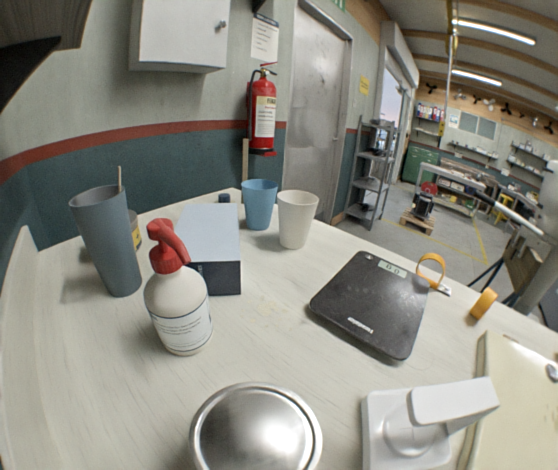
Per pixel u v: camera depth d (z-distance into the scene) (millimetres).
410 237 2418
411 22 1844
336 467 131
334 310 303
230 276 325
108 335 245
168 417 170
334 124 1938
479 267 1859
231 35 802
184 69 700
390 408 168
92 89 525
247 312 317
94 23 398
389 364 235
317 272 409
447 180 4624
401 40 1966
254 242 491
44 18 112
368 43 1735
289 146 1574
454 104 3773
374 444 136
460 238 2484
